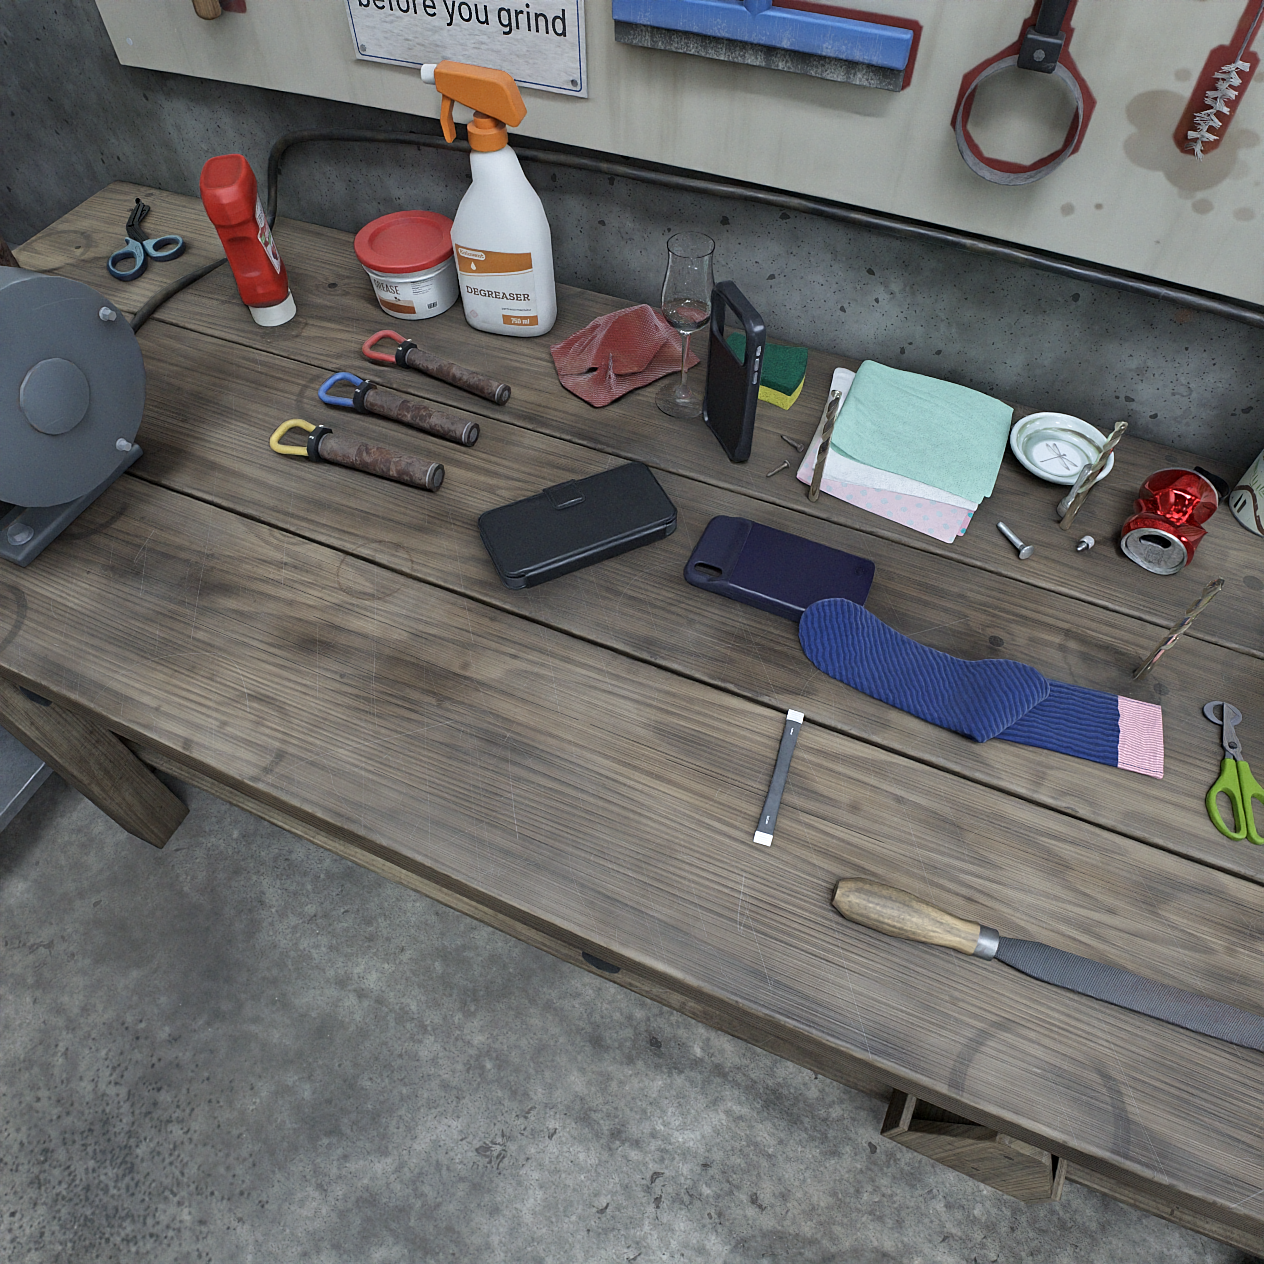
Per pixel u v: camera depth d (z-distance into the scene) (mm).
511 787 639
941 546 771
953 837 615
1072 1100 516
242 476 826
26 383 631
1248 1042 526
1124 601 735
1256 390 771
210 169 845
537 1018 1388
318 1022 1383
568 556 742
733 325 957
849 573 733
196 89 997
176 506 803
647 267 944
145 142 1095
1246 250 671
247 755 655
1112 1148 500
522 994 1410
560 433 857
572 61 777
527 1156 1275
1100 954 566
